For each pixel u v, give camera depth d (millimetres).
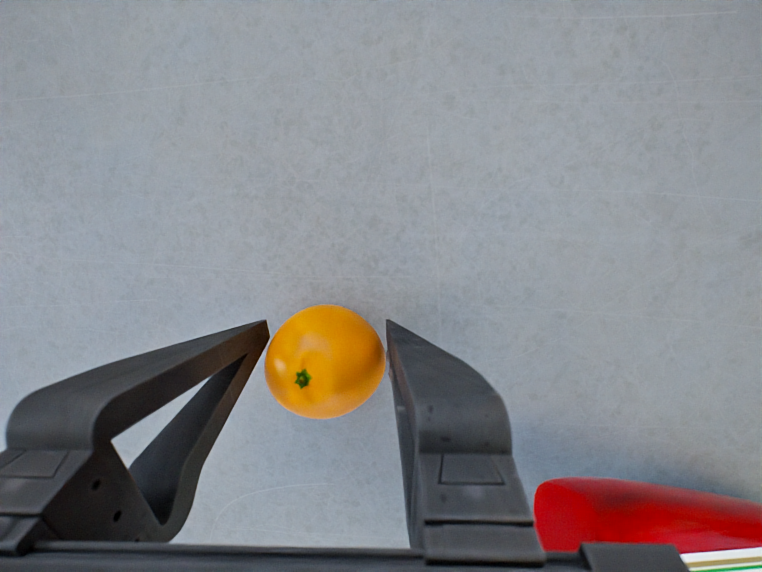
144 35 160
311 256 165
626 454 161
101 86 165
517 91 145
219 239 169
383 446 175
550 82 143
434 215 156
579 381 159
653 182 144
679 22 135
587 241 150
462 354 164
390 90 151
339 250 163
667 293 150
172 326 179
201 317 176
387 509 179
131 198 172
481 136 149
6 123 174
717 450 156
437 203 155
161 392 86
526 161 149
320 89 154
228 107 160
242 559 55
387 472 176
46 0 163
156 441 102
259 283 170
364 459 177
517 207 152
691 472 159
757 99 136
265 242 167
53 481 63
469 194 153
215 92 160
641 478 162
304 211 163
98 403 70
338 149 157
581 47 140
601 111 143
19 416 69
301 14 151
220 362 111
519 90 145
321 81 154
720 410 154
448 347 164
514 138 148
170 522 92
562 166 147
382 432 174
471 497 59
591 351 157
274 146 160
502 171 150
